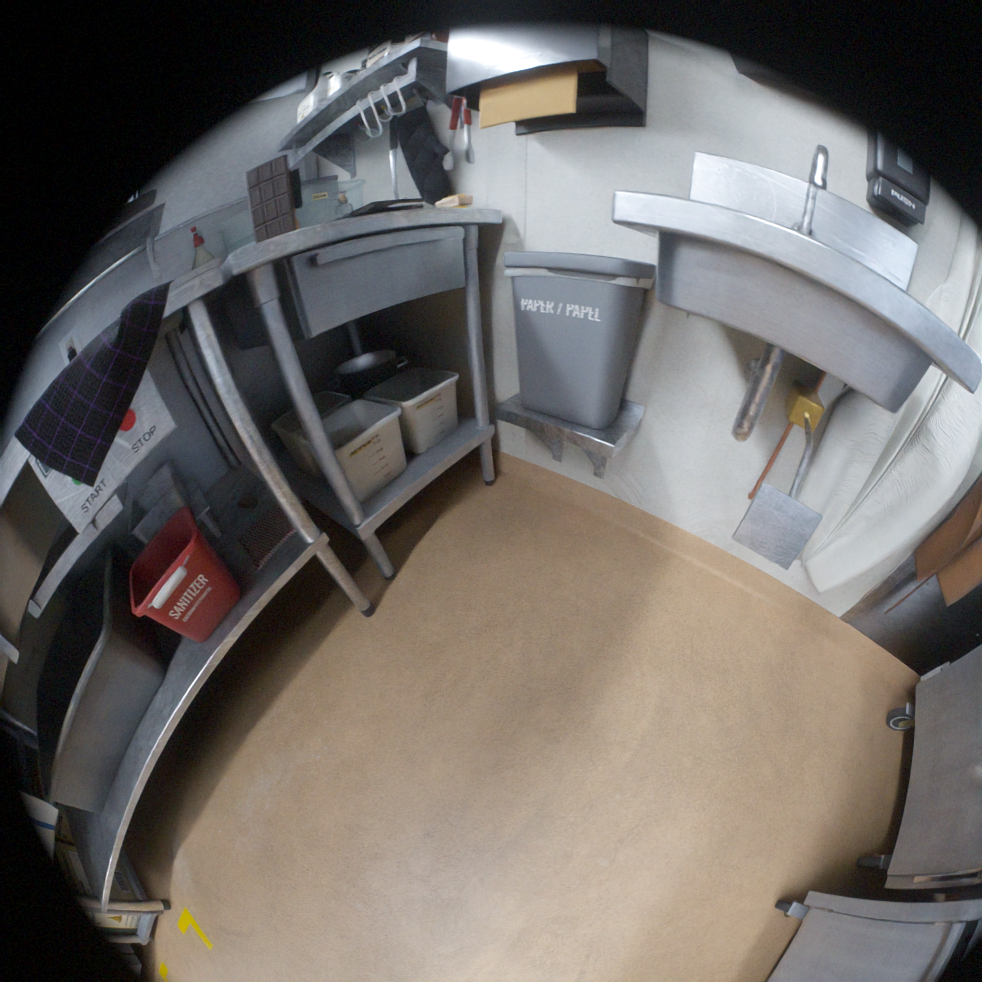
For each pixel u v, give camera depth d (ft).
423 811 1.963
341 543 3.329
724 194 0.780
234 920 0.973
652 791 2.084
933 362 0.431
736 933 1.311
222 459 2.459
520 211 1.455
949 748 1.025
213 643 1.454
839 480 1.666
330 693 2.408
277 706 2.279
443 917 1.500
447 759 2.199
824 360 0.729
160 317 0.382
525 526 3.485
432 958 1.271
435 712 2.397
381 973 1.101
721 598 3.037
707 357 1.806
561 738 2.322
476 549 3.299
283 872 1.461
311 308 1.100
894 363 0.528
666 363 2.014
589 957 1.337
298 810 1.811
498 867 1.765
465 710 2.419
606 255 1.555
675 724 2.371
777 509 1.320
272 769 1.959
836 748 2.113
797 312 0.663
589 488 3.407
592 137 0.759
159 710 1.124
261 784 1.861
